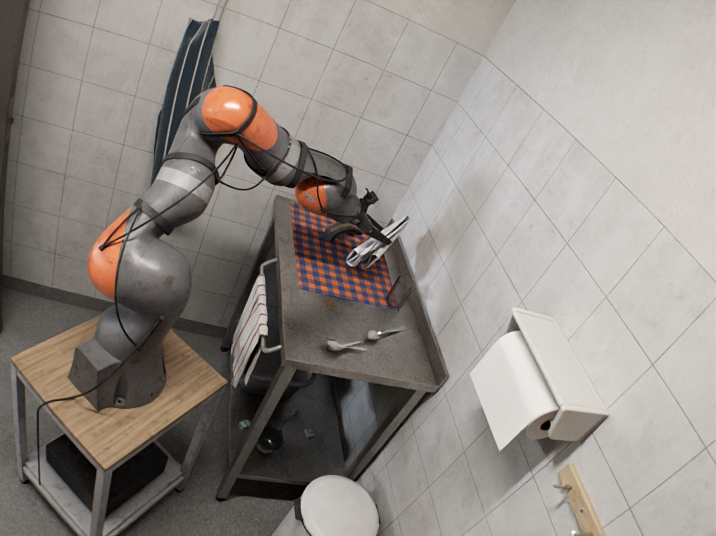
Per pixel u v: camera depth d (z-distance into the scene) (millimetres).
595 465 994
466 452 1385
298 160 1343
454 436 1453
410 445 1646
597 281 1123
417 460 1587
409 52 1787
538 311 1276
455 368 1536
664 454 859
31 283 2105
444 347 1618
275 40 1683
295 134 1914
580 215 1220
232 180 1986
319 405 2165
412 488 1570
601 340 1072
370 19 1692
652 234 1012
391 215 2216
